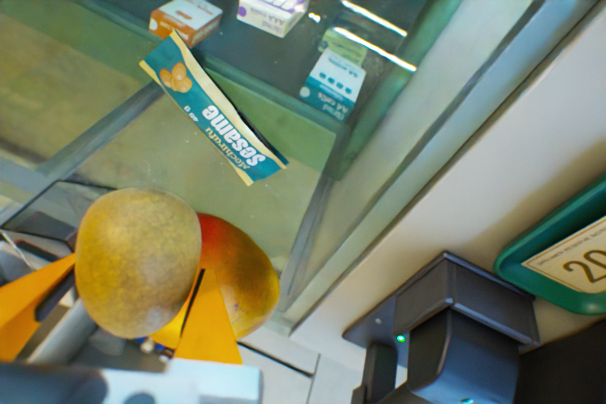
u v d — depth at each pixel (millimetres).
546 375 351
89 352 1815
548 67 215
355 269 377
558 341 356
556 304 309
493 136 249
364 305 412
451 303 293
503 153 255
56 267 128
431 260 340
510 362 289
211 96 270
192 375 92
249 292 324
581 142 236
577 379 322
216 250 312
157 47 264
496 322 295
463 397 279
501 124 242
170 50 263
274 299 353
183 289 124
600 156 239
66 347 1599
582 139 235
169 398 71
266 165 305
